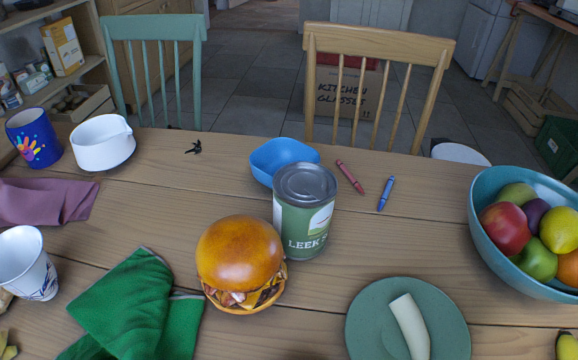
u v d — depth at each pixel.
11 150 0.541
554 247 0.306
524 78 2.473
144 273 0.366
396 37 0.768
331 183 0.363
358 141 1.905
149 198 0.483
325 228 0.378
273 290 0.342
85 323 0.315
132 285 0.352
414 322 0.305
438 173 0.540
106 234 0.427
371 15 2.791
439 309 0.334
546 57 2.262
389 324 0.331
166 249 0.412
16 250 0.325
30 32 1.479
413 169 0.547
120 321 0.314
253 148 0.583
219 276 0.299
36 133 0.494
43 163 0.531
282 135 1.935
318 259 0.407
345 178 0.525
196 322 0.326
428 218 0.460
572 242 0.296
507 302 0.349
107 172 0.529
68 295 0.350
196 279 0.380
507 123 2.182
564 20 1.578
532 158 1.842
